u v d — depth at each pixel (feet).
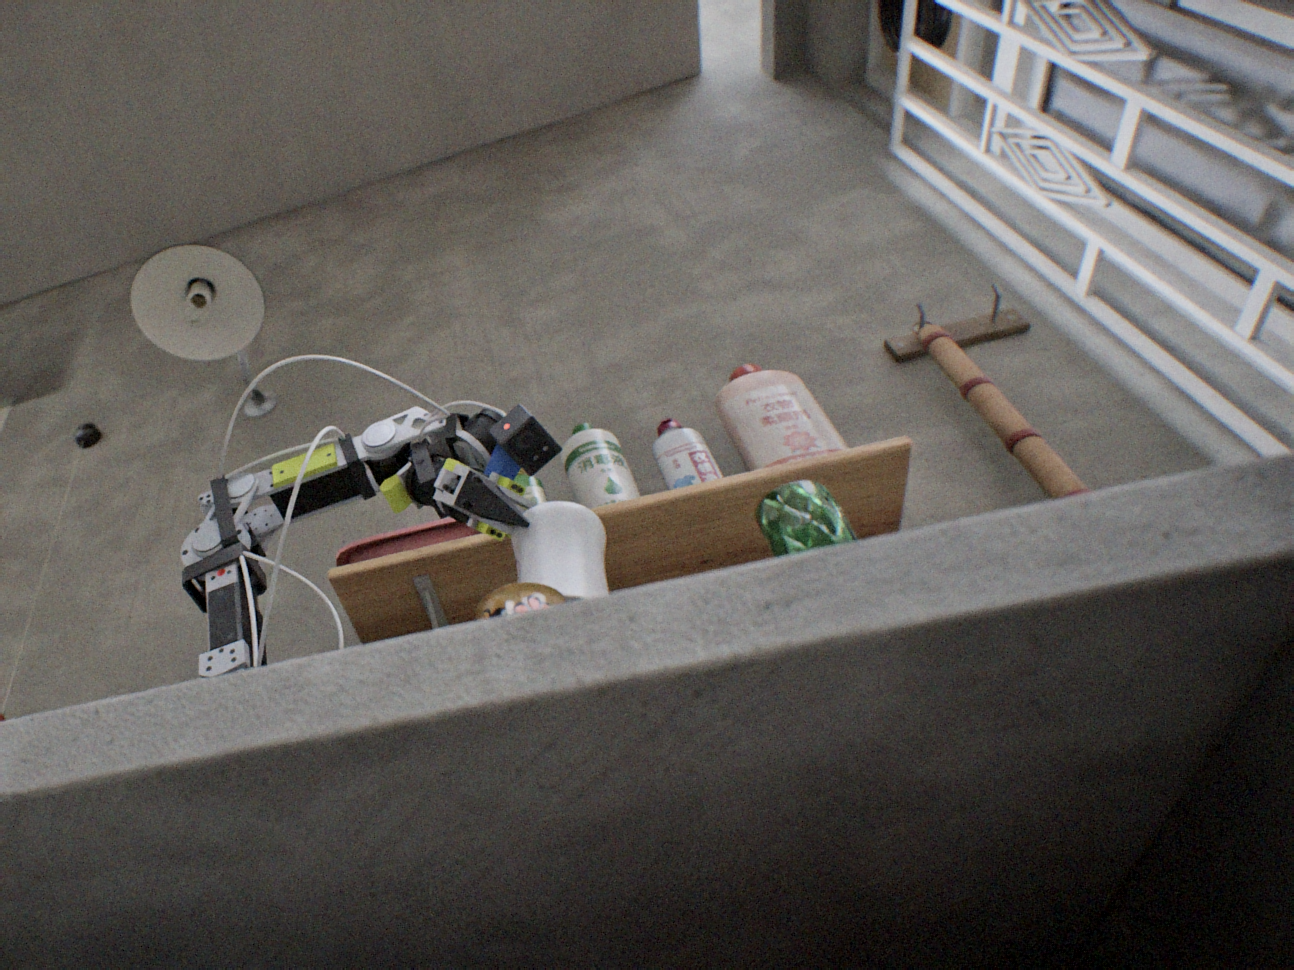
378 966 2.422
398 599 3.914
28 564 5.521
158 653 4.607
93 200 7.839
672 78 7.150
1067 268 4.325
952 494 3.724
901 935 2.285
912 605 1.417
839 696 1.522
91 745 1.778
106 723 1.806
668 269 5.469
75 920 2.186
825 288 4.876
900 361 4.317
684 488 3.516
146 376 6.688
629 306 5.339
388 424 3.421
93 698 4.536
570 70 7.103
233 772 1.689
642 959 2.396
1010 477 3.690
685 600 1.560
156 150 7.532
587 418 4.777
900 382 4.238
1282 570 1.299
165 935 2.257
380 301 6.328
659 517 3.565
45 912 2.150
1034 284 4.393
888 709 1.551
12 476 6.318
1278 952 1.609
